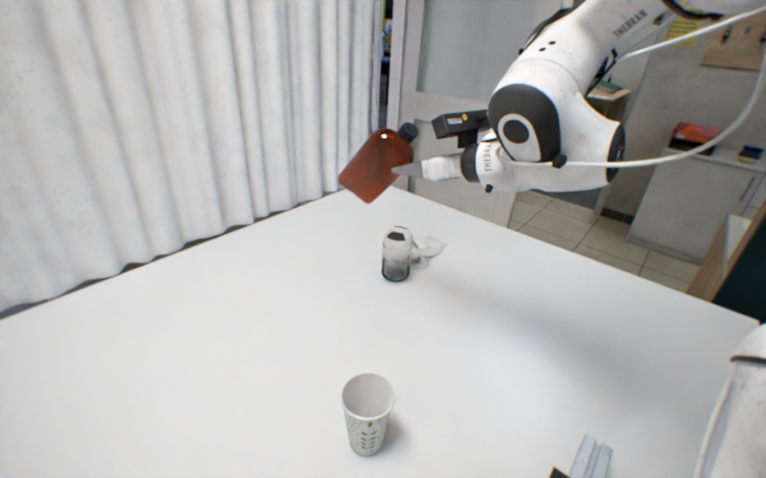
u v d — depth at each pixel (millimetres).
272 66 1058
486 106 2308
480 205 2604
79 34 719
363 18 1264
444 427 634
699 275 1802
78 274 874
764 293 1232
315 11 1100
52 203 790
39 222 776
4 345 716
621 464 600
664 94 2899
